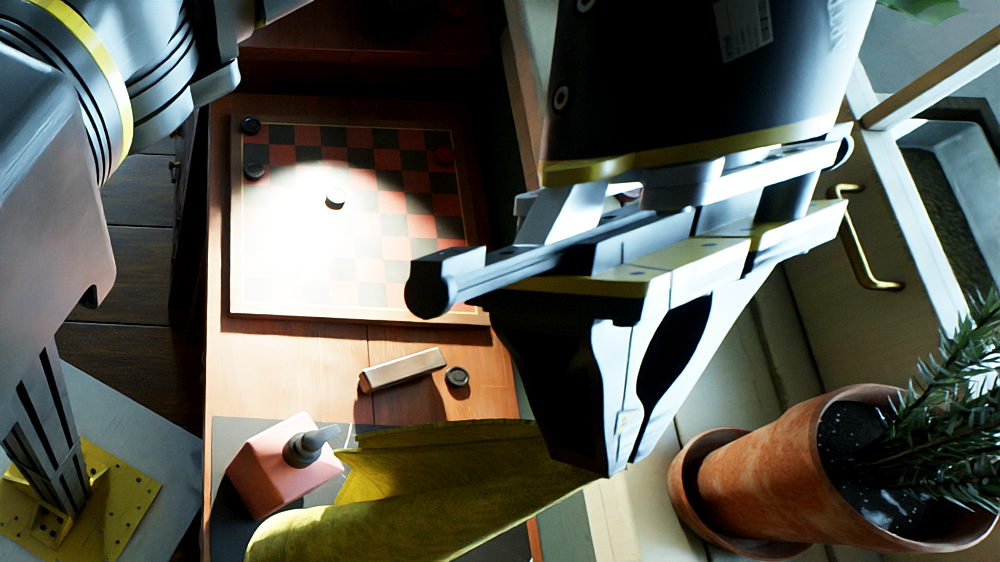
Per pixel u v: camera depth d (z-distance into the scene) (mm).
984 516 381
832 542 417
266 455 559
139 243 1635
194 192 1131
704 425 527
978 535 374
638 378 176
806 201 140
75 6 236
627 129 131
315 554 366
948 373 346
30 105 190
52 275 258
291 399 714
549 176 136
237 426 703
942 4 434
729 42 115
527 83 670
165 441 959
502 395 712
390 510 287
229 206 792
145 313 1566
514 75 773
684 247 141
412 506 271
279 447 557
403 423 702
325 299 740
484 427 222
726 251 133
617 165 130
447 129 821
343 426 701
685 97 122
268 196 790
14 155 188
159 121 296
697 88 121
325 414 708
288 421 571
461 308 733
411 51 806
